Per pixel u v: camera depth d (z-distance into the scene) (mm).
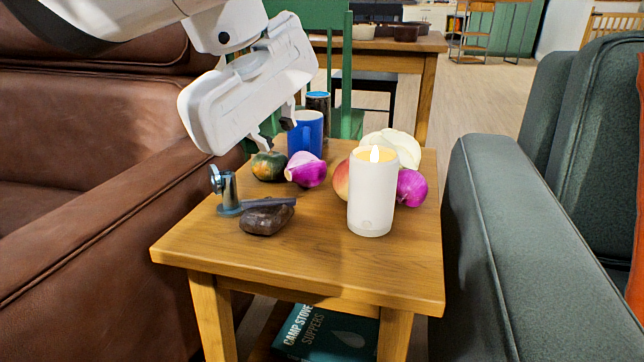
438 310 419
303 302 521
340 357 774
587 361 300
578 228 641
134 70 800
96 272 464
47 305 405
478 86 4333
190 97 381
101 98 801
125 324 507
